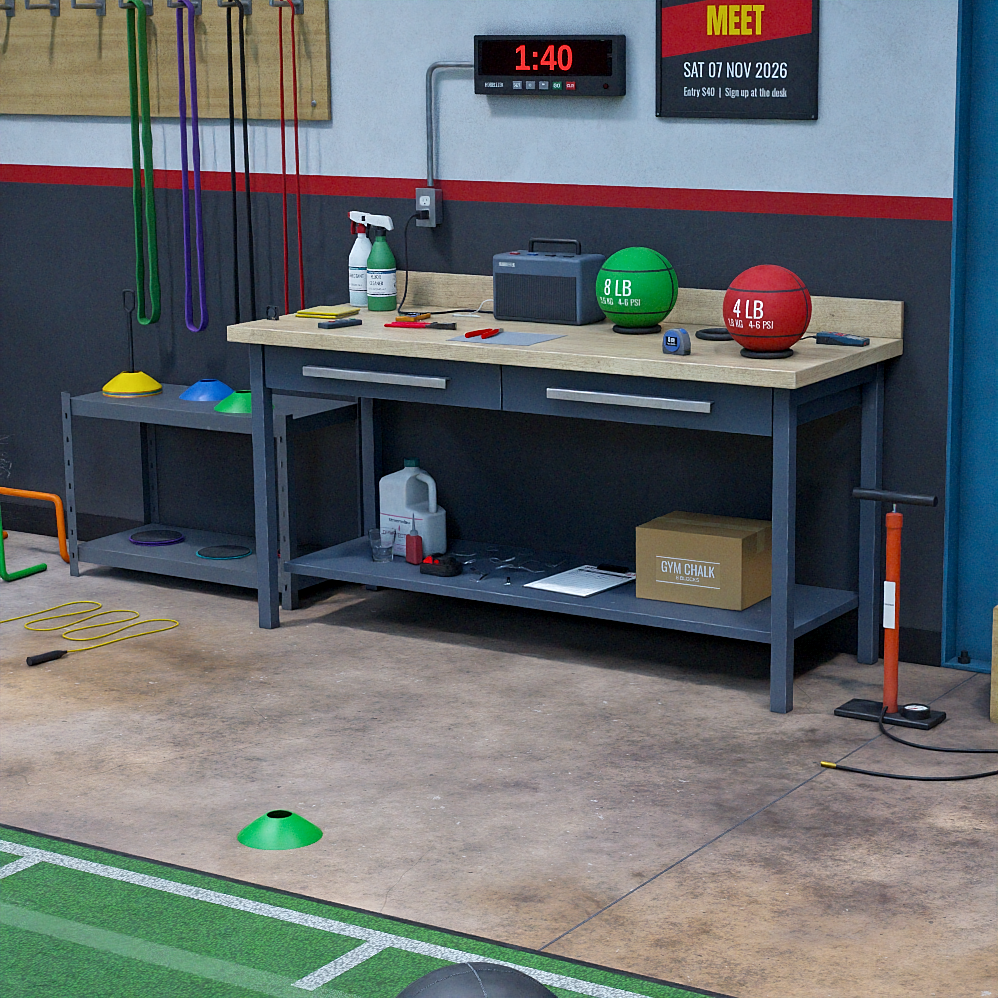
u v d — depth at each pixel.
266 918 4.818
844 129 6.447
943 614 6.544
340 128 7.348
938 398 6.438
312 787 5.642
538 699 6.324
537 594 6.654
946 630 6.553
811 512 6.707
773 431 6.037
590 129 6.872
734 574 6.434
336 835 5.317
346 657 6.750
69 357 8.130
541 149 6.972
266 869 5.115
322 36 7.298
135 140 7.685
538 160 6.985
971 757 5.800
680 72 6.672
